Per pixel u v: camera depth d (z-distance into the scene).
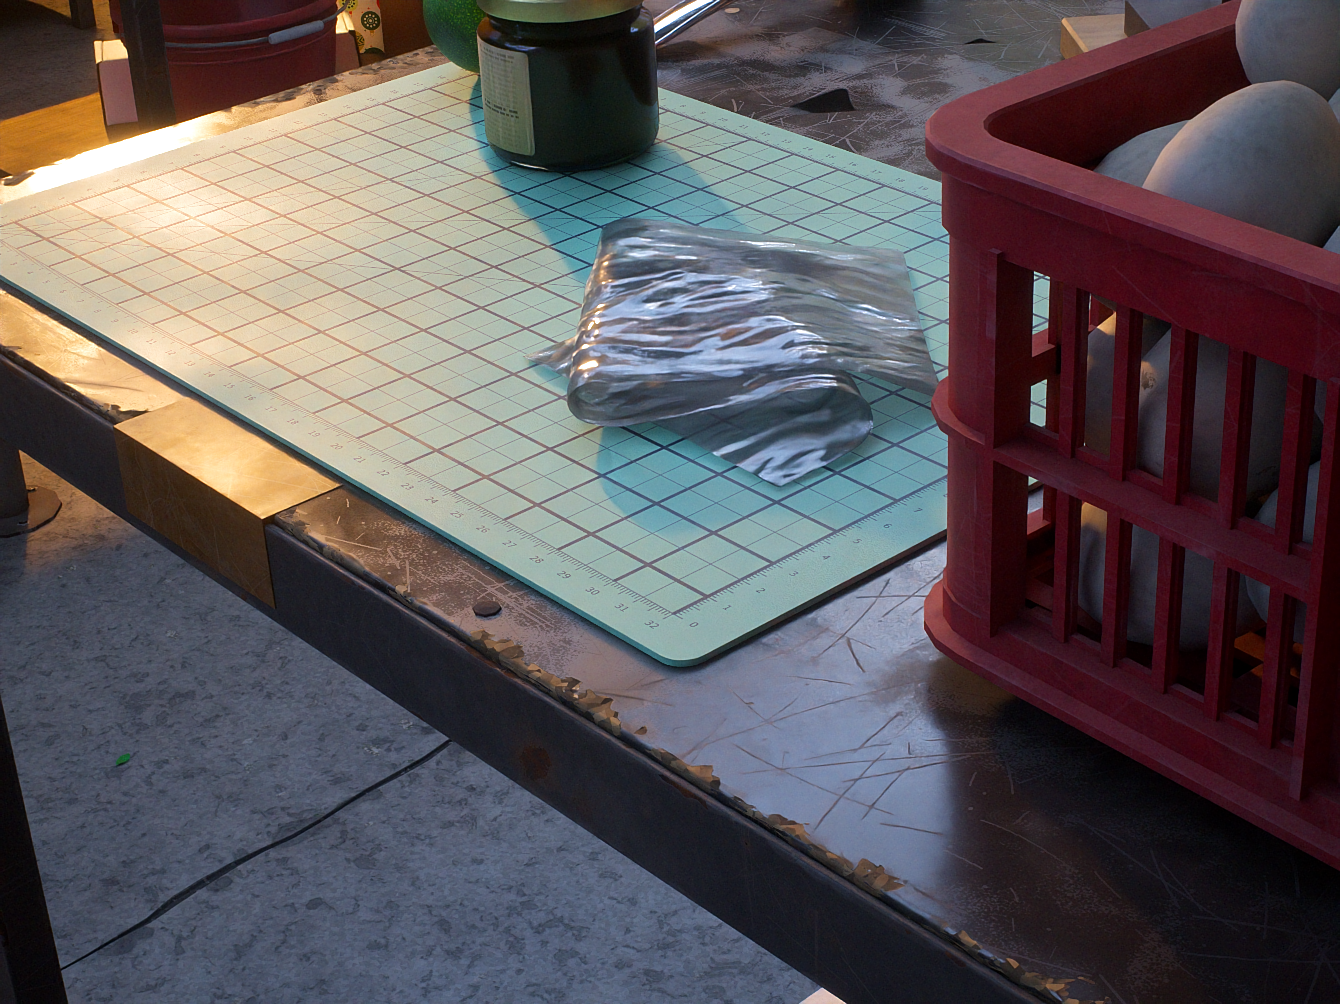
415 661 0.696
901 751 0.616
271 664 2.350
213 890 2.044
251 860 2.078
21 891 1.108
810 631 0.668
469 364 0.821
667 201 0.940
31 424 0.853
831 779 0.607
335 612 0.723
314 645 0.742
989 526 0.604
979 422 0.600
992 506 0.601
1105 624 0.598
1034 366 0.633
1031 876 0.569
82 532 2.598
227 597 2.465
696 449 0.759
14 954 1.117
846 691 0.641
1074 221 0.542
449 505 0.735
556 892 2.020
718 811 0.602
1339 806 0.548
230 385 0.816
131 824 2.131
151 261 0.913
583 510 0.729
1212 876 0.566
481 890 2.027
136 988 1.936
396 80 1.080
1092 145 0.616
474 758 2.196
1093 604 0.611
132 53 2.466
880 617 0.673
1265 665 0.560
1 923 1.107
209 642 2.391
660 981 1.915
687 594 0.684
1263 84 0.559
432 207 0.946
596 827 0.651
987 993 0.544
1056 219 0.552
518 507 0.732
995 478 0.598
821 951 0.589
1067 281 0.556
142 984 1.940
